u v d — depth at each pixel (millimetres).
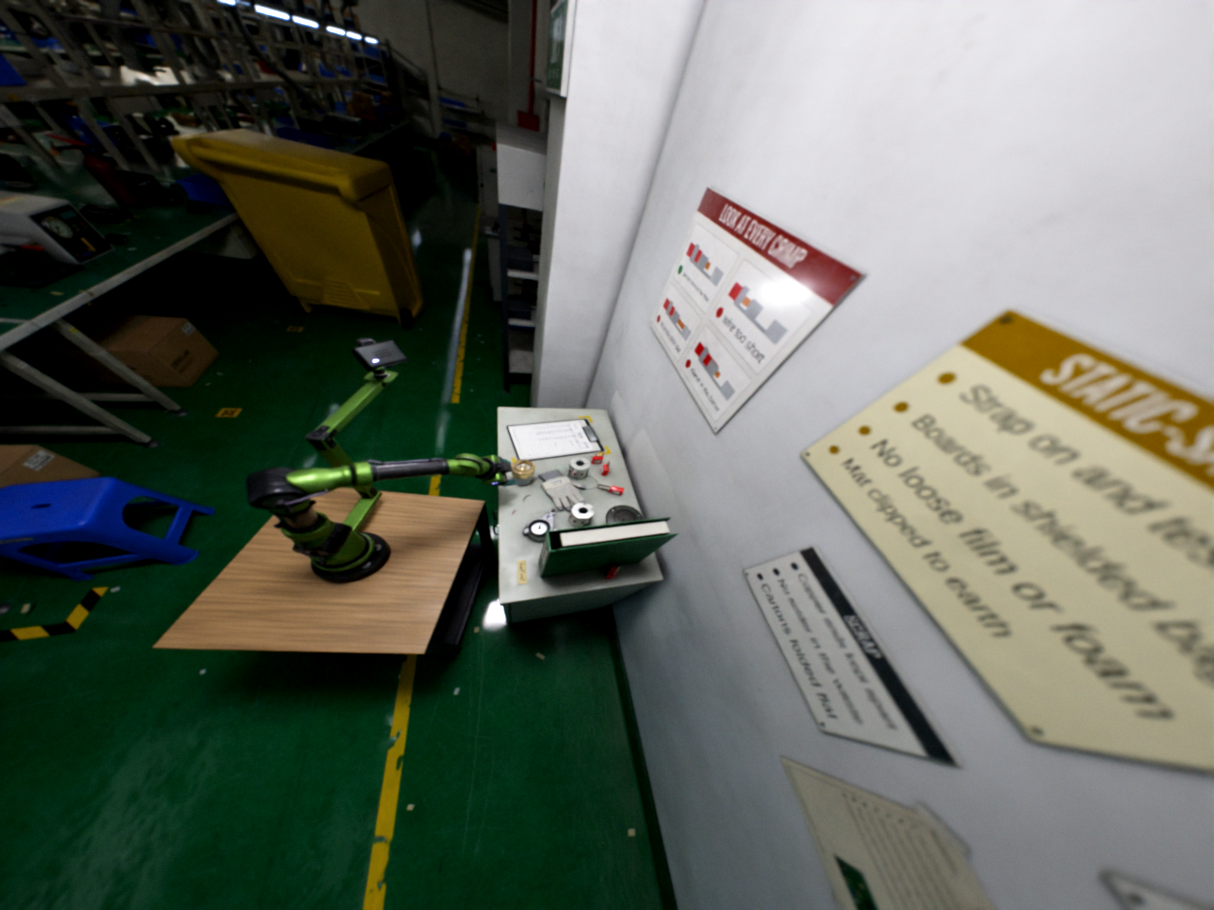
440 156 8654
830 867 513
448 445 2224
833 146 478
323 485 610
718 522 766
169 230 1980
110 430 1653
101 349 1572
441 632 1375
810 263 513
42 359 2023
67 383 1948
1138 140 250
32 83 1877
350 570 921
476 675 1411
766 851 648
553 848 1132
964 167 344
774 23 572
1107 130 263
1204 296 229
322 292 2663
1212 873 232
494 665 1449
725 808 772
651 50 813
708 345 775
